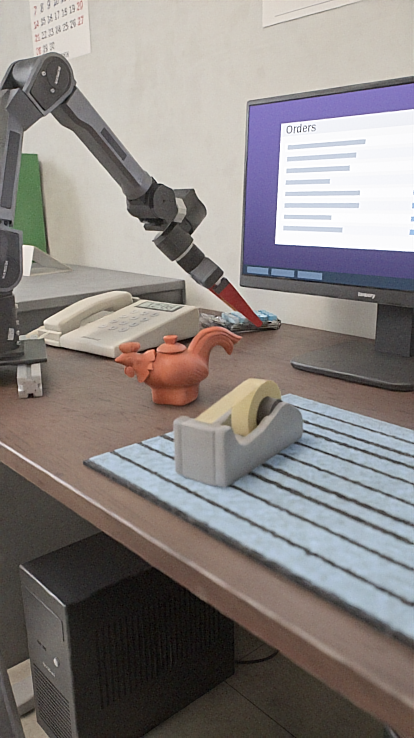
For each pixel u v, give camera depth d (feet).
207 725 4.113
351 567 1.481
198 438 1.880
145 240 5.274
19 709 4.157
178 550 1.590
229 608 1.450
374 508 1.751
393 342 3.243
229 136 4.337
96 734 3.729
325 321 4.027
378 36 3.388
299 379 2.996
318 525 1.669
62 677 3.628
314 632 1.286
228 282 3.824
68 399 2.774
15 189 2.987
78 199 5.924
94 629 3.568
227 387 2.897
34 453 2.203
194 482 1.929
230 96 4.260
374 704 1.170
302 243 3.221
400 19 3.280
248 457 1.952
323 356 3.240
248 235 3.467
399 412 2.530
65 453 2.198
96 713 3.698
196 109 4.526
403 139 2.767
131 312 3.849
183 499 1.824
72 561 3.824
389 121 2.802
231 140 4.331
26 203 6.243
